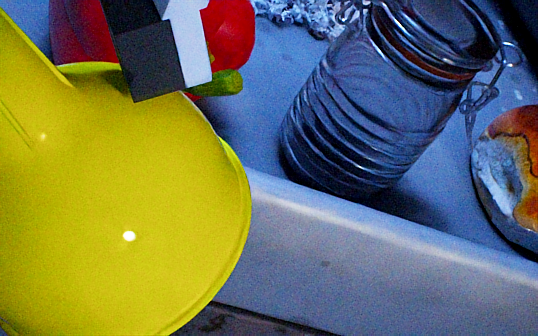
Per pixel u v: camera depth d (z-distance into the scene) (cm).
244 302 30.7
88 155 14.1
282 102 40.0
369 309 31.1
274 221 27.4
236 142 36.6
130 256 14.3
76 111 14.4
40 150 14.0
